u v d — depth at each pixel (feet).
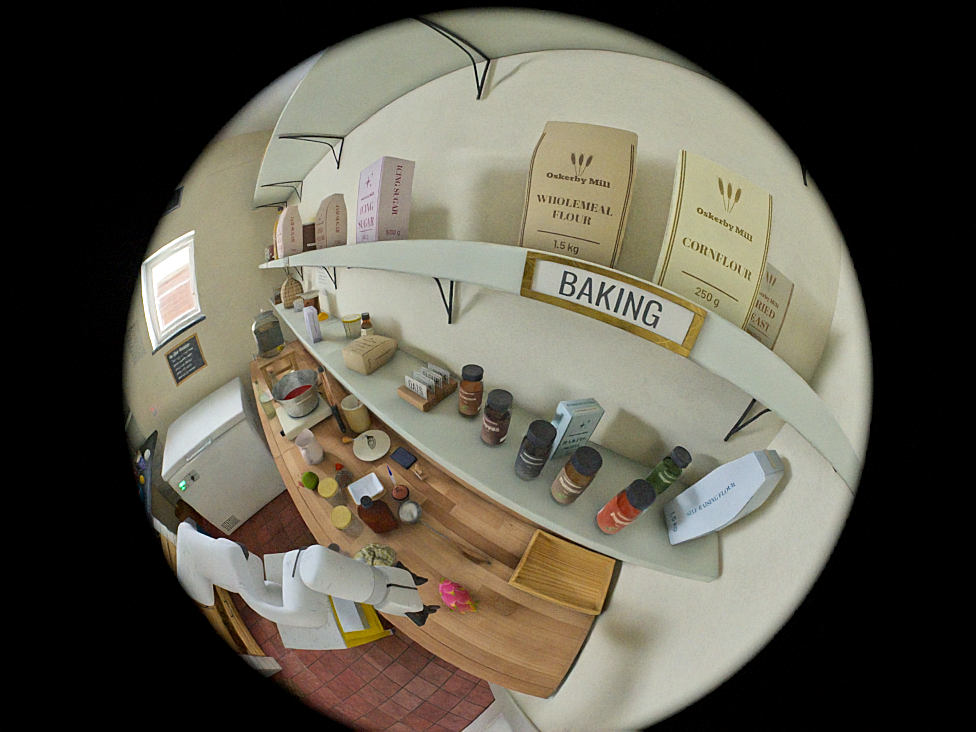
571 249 0.663
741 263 0.262
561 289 0.291
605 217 0.552
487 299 1.288
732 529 0.625
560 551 1.879
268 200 1.890
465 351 1.570
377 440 2.770
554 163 0.507
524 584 1.565
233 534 1.932
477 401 1.301
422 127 0.827
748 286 0.272
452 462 1.077
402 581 0.935
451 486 2.449
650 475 1.007
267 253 2.574
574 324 1.088
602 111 0.424
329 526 1.646
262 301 3.424
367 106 0.653
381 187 0.715
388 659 1.515
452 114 0.709
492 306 1.293
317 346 1.831
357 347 1.519
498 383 1.541
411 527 1.931
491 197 0.961
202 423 1.723
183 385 1.533
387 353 1.718
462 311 1.425
